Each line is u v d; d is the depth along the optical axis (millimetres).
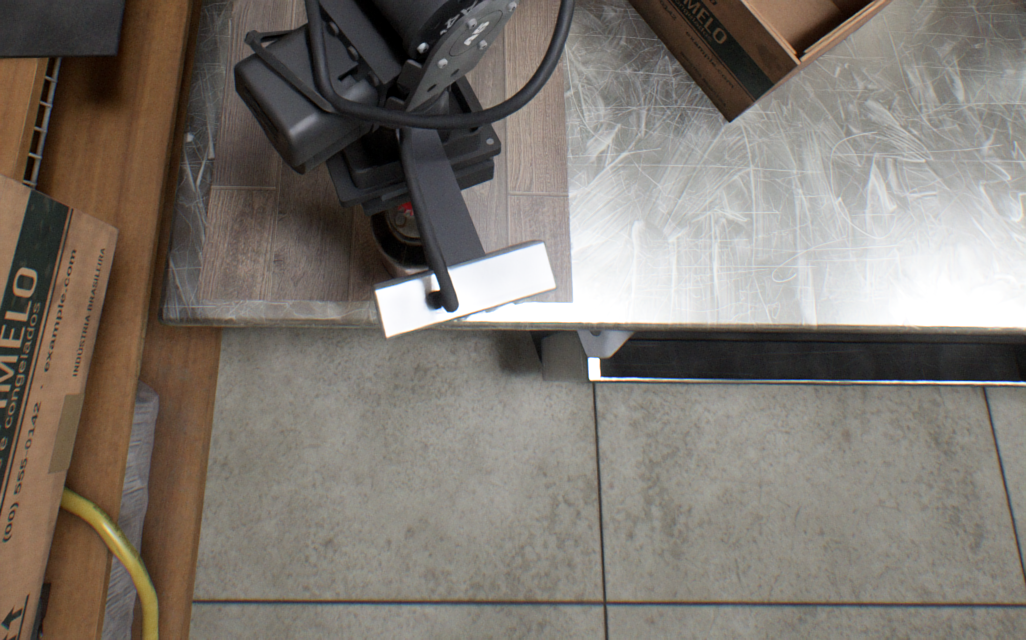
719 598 1316
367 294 816
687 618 1305
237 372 1428
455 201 457
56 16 738
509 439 1397
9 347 510
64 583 897
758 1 945
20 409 529
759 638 1297
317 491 1362
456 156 533
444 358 1444
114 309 1005
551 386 1430
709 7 802
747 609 1311
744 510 1364
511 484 1371
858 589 1325
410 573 1320
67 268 583
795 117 898
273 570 1318
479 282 427
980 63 928
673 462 1389
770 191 867
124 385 973
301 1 937
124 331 996
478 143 534
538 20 934
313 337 1453
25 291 525
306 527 1342
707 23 822
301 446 1387
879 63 925
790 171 875
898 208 863
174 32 1145
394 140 508
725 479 1381
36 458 556
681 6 848
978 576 1335
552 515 1355
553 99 898
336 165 532
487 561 1329
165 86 1115
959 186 873
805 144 887
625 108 898
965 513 1369
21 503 539
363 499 1359
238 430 1394
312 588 1310
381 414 1408
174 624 1198
